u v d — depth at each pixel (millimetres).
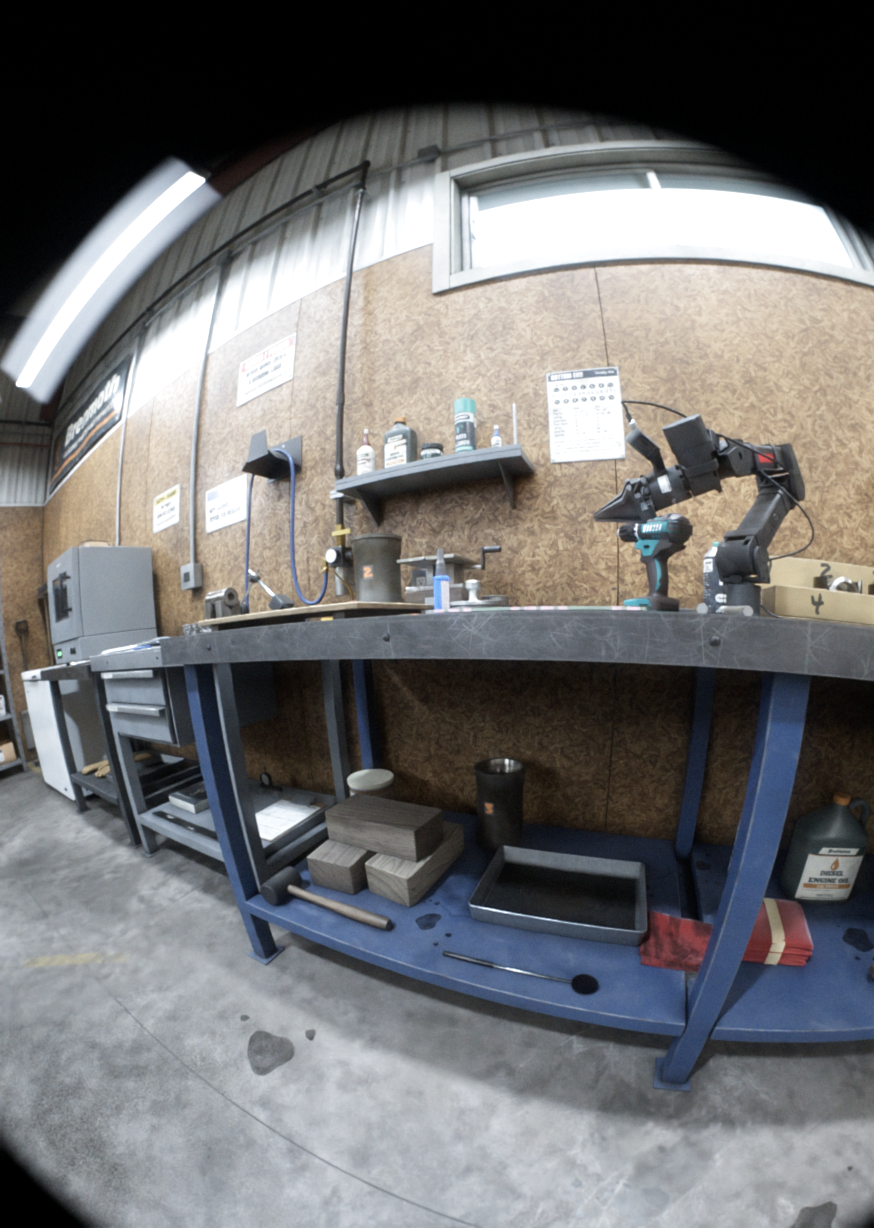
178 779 1816
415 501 1269
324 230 1049
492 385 1079
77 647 1501
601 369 956
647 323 861
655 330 861
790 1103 518
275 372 1311
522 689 1307
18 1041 506
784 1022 543
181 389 1518
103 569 1539
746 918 519
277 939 1108
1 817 1626
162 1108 522
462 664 1358
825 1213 259
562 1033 813
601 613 460
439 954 814
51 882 1182
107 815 1820
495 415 1105
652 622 442
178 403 1545
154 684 1134
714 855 1116
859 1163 320
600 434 1019
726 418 881
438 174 800
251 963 998
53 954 839
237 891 965
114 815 1830
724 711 1102
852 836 769
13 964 733
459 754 1447
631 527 719
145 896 1223
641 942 806
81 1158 326
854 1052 570
